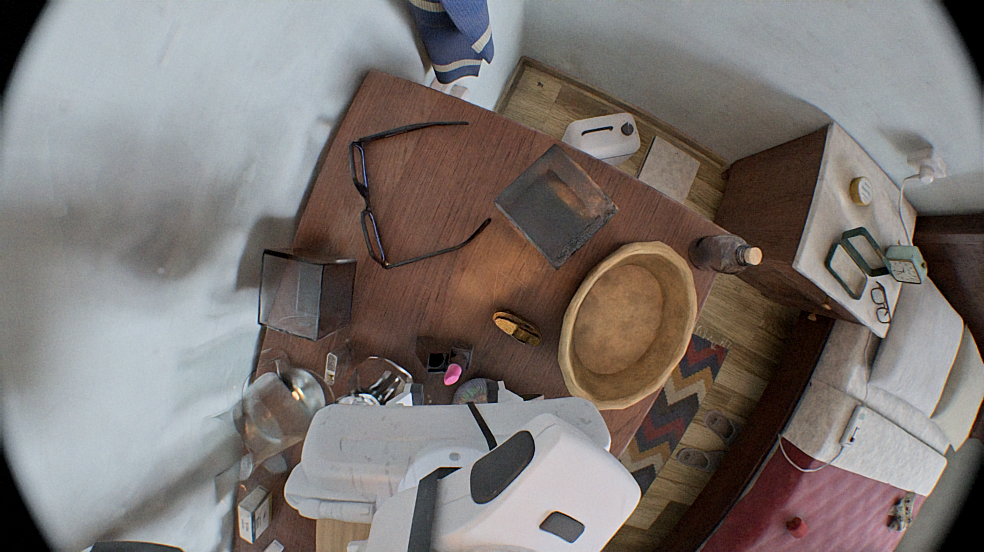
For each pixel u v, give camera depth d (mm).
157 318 222
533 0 788
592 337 366
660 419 1242
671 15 614
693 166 1141
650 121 1135
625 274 359
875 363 650
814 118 620
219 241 275
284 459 411
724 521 876
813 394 800
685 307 325
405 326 384
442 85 573
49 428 112
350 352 381
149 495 232
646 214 360
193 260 249
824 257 592
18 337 88
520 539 107
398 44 411
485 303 377
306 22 246
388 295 382
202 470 336
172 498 275
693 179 1145
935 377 572
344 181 375
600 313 363
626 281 359
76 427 139
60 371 125
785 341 1194
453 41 421
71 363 135
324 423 204
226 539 431
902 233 566
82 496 138
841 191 575
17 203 76
